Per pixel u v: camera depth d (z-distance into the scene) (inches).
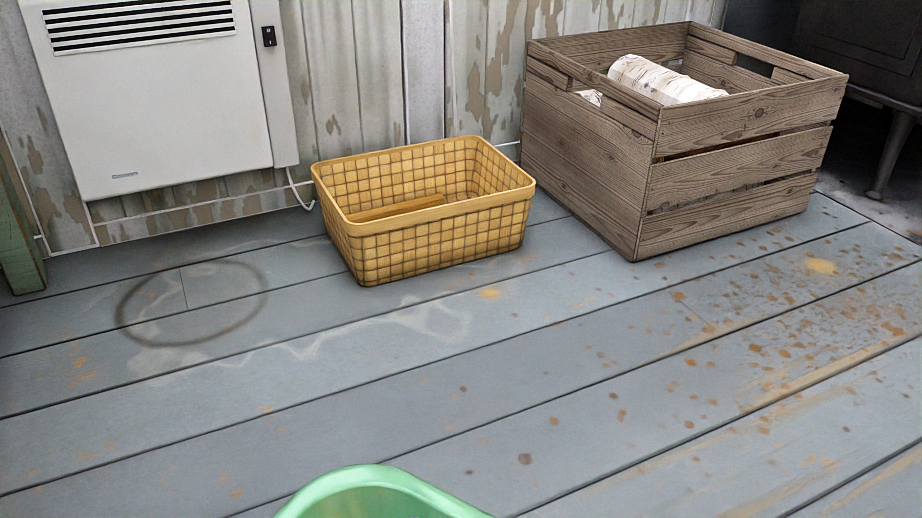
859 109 76.66
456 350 40.56
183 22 42.05
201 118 45.71
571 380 38.46
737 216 50.97
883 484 32.30
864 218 54.90
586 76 48.34
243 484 32.10
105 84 41.91
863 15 55.22
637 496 31.77
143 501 31.14
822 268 48.46
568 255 49.62
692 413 36.34
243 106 46.58
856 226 53.75
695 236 49.88
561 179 54.85
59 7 38.65
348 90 52.59
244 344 40.78
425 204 54.56
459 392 37.56
